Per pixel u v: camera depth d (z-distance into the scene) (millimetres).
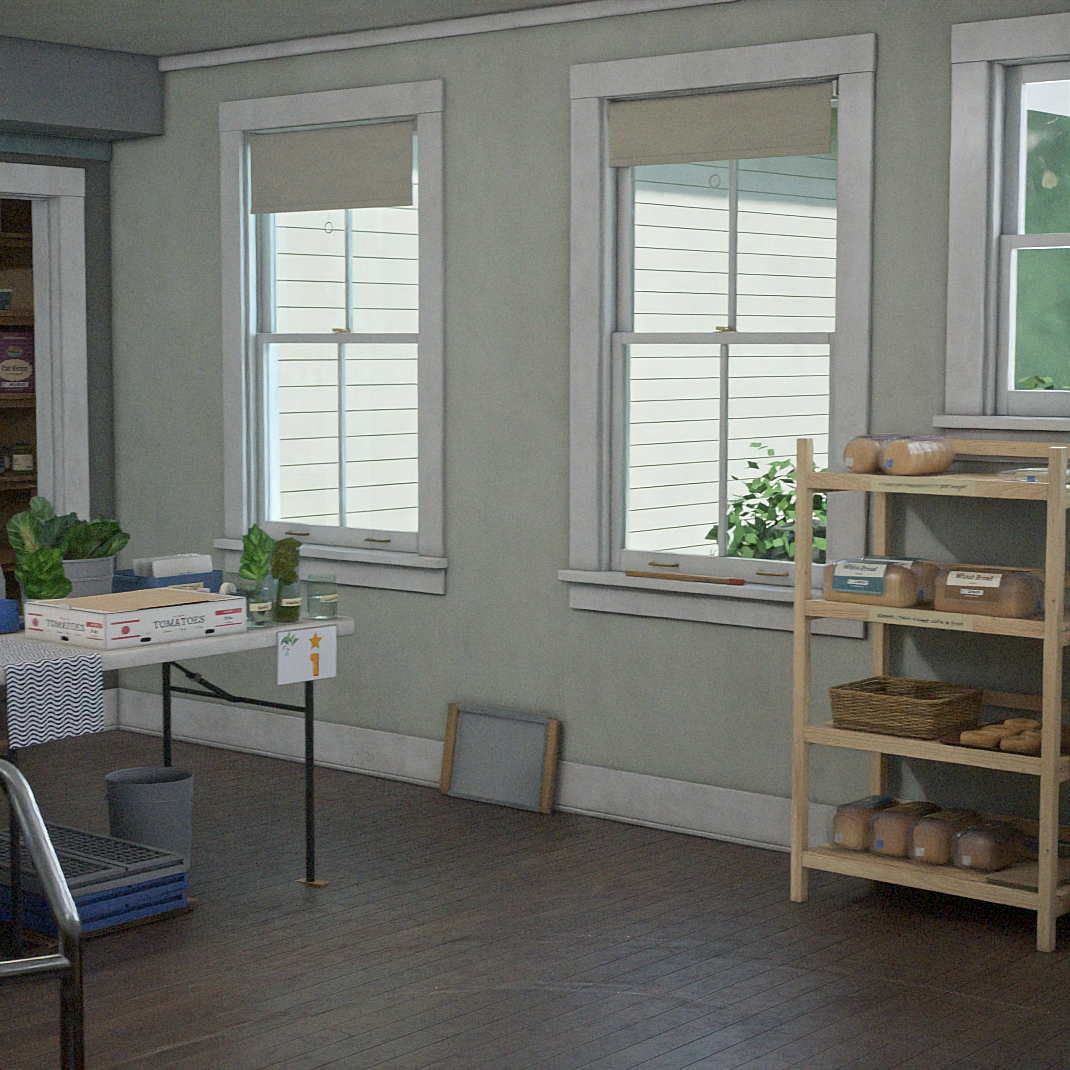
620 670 6670
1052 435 5644
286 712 7678
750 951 5268
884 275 5961
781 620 6242
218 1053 4508
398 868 6094
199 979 5031
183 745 7947
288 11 6768
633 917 5578
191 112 7782
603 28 6537
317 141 7368
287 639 5696
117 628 5298
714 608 6395
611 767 6721
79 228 7988
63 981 2801
